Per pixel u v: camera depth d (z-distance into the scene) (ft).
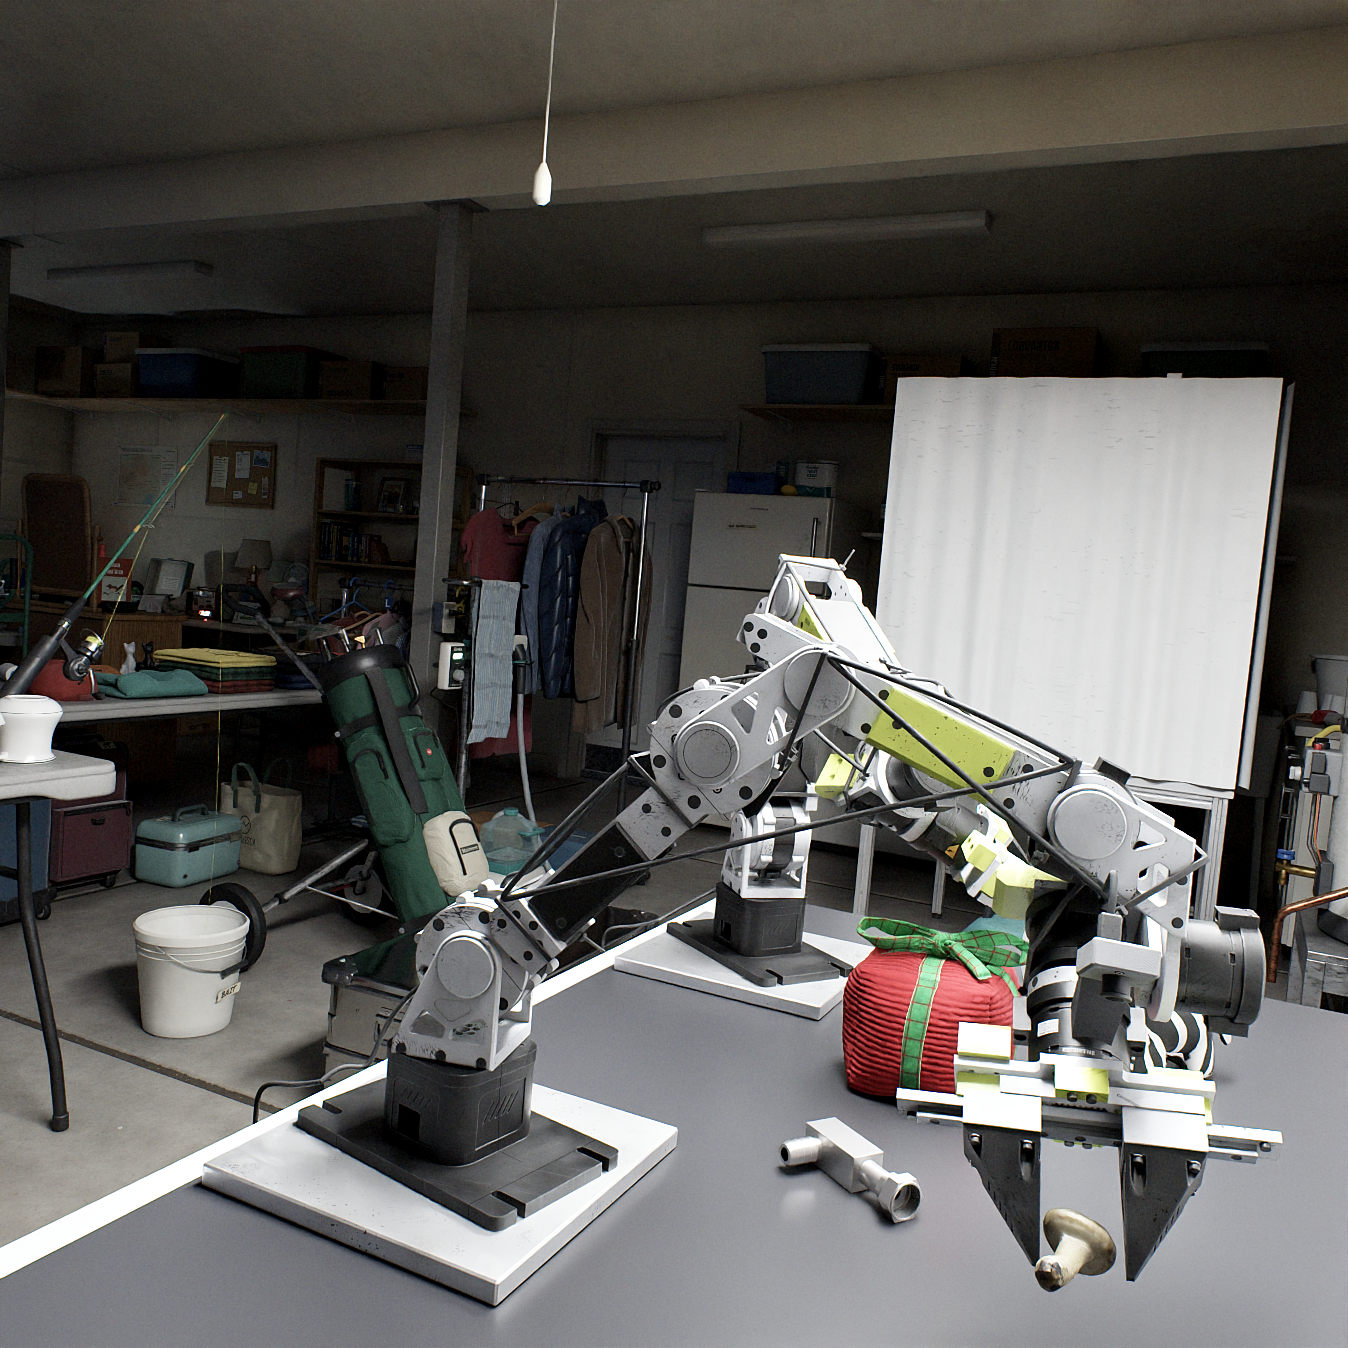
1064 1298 2.474
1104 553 10.085
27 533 18.051
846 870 17.027
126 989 10.219
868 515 19.688
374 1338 2.163
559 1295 2.339
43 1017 7.624
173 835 13.253
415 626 14.318
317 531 23.937
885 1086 3.347
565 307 22.372
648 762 22.492
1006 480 10.414
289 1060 9.057
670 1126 2.995
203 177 15.544
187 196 15.680
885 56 11.085
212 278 22.476
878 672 2.363
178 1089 8.420
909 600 10.775
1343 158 12.545
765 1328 2.289
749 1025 3.888
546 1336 2.210
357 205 14.431
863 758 3.550
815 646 2.426
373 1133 2.761
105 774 7.587
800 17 10.475
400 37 11.534
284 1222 2.515
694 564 18.876
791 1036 3.822
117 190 16.258
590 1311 2.296
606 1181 2.694
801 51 11.125
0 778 6.952
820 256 17.719
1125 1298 2.493
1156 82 10.464
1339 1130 3.443
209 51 12.228
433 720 14.469
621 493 22.596
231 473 26.476
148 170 15.985
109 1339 2.101
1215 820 9.883
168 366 25.473
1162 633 9.921
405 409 23.413
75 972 10.519
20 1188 6.979
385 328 24.509
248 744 23.769
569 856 14.494
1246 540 9.612
